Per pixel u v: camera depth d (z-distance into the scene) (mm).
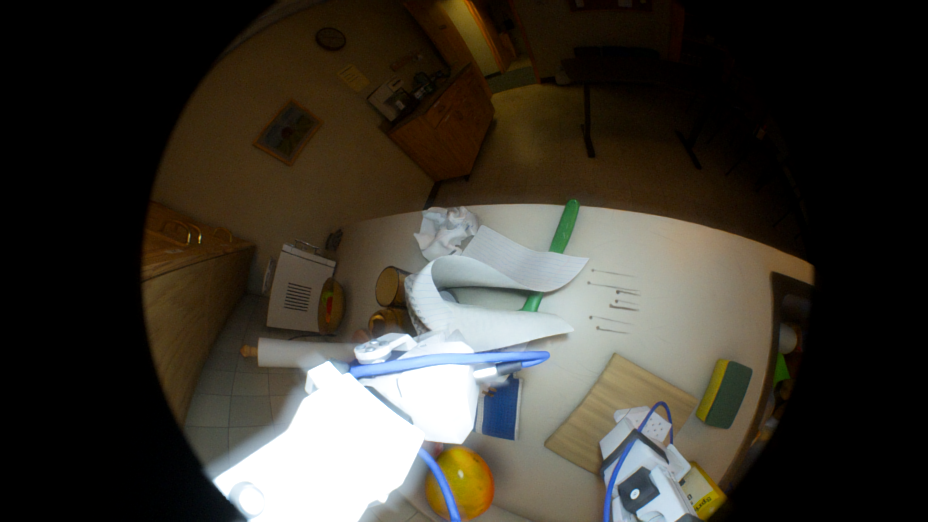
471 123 1438
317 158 754
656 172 827
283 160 543
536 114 1591
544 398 198
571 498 107
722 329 87
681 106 626
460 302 305
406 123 1034
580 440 144
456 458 163
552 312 230
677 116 680
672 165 746
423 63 1116
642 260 183
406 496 135
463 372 63
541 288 169
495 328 159
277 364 181
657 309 157
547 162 1337
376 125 1052
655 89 814
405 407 51
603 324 192
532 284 194
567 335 212
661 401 100
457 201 1707
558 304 229
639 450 59
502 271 276
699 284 125
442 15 746
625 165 977
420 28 793
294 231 751
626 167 971
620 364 158
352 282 542
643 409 115
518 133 1617
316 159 750
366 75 742
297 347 235
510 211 308
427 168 1619
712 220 530
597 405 154
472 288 302
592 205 1036
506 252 289
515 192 1407
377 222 560
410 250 412
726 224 446
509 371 80
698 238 134
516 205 306
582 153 1191
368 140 1047
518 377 225
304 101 480
